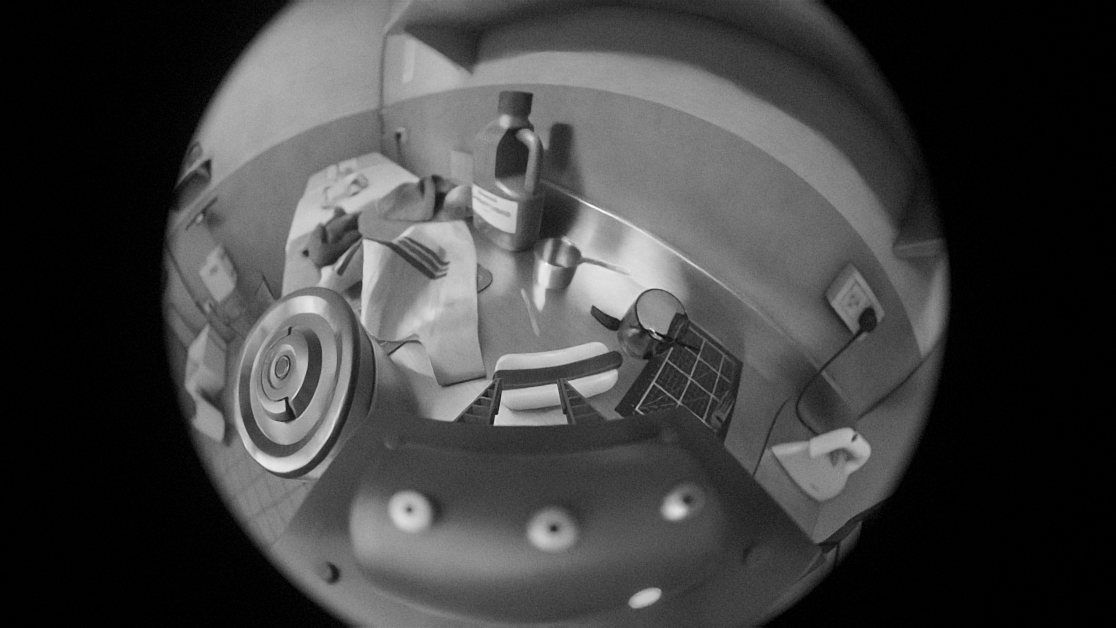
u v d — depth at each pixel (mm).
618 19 181
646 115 276
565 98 340
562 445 59
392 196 505
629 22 177
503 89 405
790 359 251
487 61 375
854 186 90
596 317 332
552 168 451
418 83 593
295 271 275
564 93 334
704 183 276
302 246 328
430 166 817
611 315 356
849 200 107
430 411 205
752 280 285
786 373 262
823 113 79
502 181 347
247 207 433
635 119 291
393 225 434
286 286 244
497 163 325
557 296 365
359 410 96
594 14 192
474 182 388
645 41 191
